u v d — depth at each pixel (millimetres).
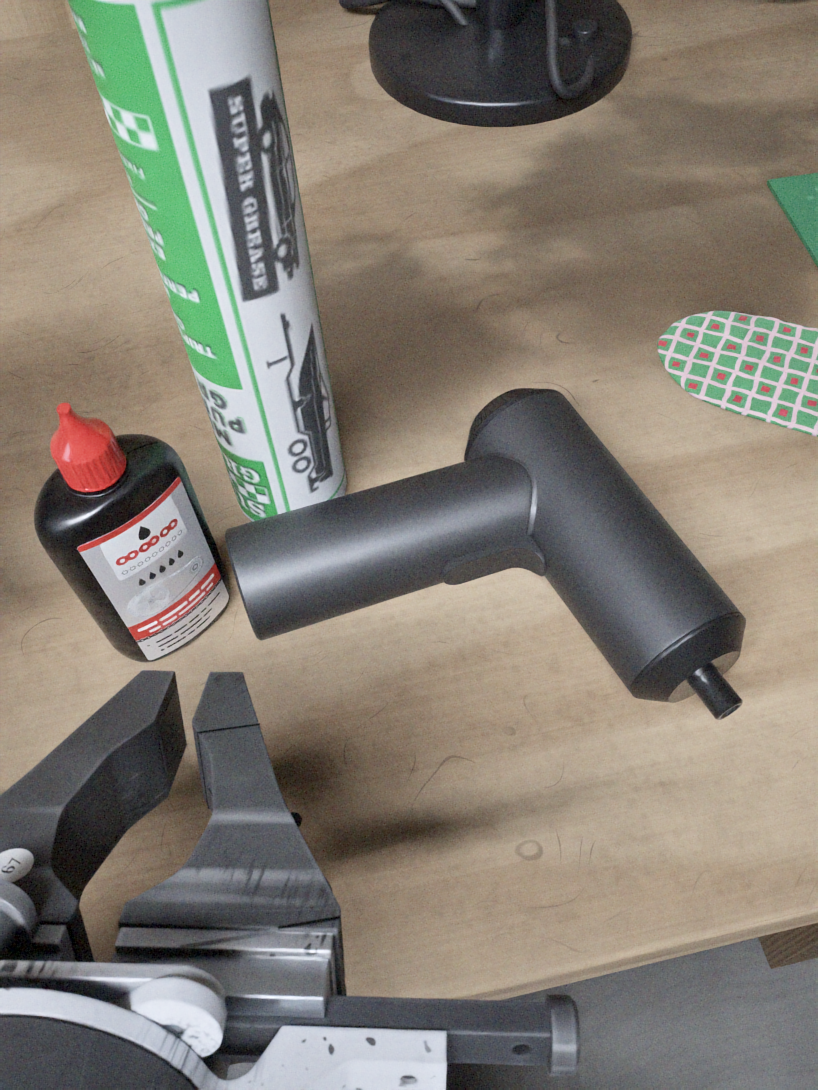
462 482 355
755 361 441
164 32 210
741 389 432
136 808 226
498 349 456
